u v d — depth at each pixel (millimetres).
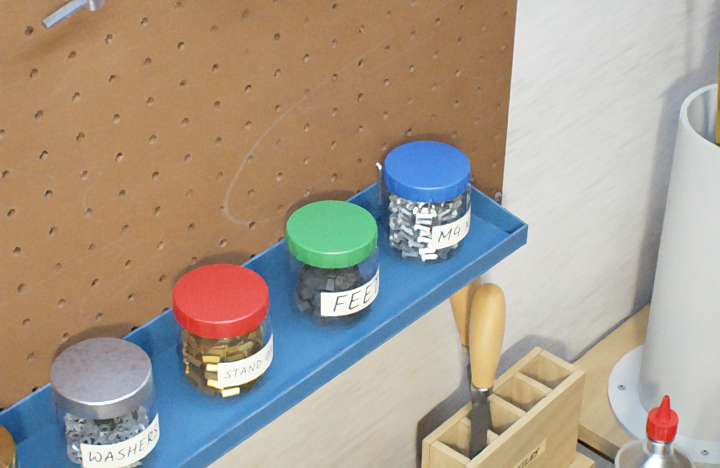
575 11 1300
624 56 1391
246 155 1028
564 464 1407
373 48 1080
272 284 1103
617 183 1481
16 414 966
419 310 1074
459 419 1315
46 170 903
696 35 1474
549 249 1437
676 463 1304
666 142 1520
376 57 1087
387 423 1353
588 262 1505
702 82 1524
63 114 895
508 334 1447
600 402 1496
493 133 1238
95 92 906
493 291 1190
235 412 1003
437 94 1159
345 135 1098
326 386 1259
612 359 1543
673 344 1408
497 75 1207
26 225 910
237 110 1003
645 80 1438
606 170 1454
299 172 1077
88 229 949
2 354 939
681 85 1494
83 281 964
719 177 1293
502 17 1180
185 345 1002
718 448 1439
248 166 1034
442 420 1422
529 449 1337
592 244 1495
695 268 1352
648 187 1532
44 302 947
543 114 1331
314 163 1085
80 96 899
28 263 923
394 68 1107
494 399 1334
